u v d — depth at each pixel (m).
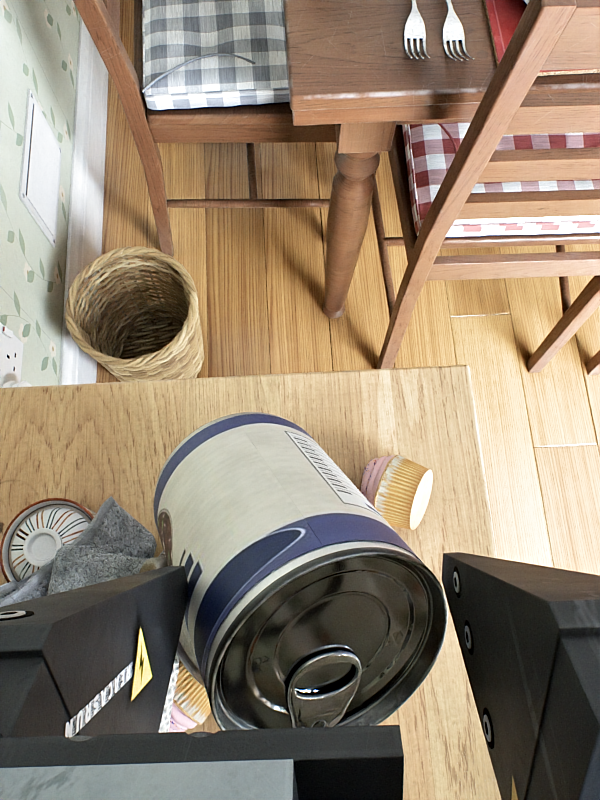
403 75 0.684
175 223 1.490
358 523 0.178
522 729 0.112
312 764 0.075
